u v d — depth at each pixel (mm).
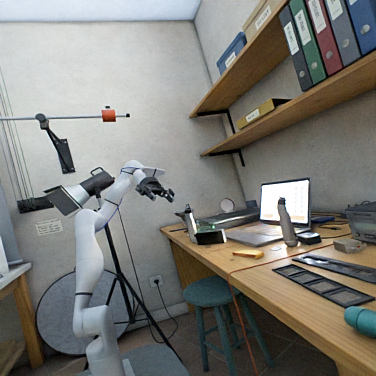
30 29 1817
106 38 1943
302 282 543
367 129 979
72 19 1876
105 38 1941
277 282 570
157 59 2026
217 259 831
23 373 1512
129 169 1107
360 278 503
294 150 1392
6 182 1682
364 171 1035
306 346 1284
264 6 973
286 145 1443
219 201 2030
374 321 332
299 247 791
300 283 532
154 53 2025
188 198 1971
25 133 1740
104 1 1767
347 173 1113
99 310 819
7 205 1670
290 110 1006
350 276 528
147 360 990
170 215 1924
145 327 1769
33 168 1730
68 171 1775
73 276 1703
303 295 490
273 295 513
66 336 1578
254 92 1597
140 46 2003
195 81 2086
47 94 1800
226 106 1883
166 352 1017
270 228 1077
